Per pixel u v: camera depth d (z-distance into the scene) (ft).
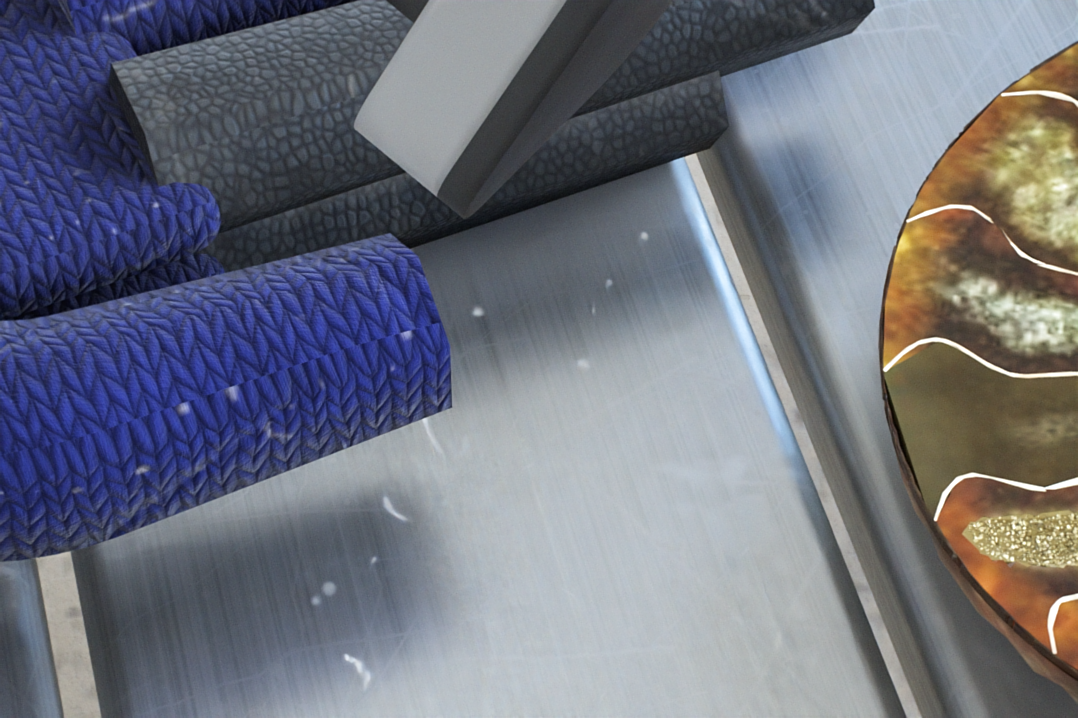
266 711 0.813
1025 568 0.789
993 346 0.840
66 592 3.669
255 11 0.907
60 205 0.842
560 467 0.868
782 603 0.837
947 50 0.983
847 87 0.972
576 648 0.827
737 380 0.890
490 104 0.432
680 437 0.876
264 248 0.879
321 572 0.844
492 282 0.916
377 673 0.821
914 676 0.847
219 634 0.830
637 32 0.481
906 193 0.940
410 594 0.839
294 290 0.801
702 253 0.924
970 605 0.836
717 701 0.815
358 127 0.449
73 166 0.852
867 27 0.990
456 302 0.910
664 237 0.928
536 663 0.823
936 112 0.964
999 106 0.902
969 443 0.817
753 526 0.854
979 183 0.881
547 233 0.929
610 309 0.909
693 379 0.890
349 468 0.868
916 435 0.819
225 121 0.849
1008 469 0.811
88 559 0.848
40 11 0.894
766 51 0.916
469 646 0.827
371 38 0.869
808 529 0.854
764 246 0.932
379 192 0.887
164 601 0.837
